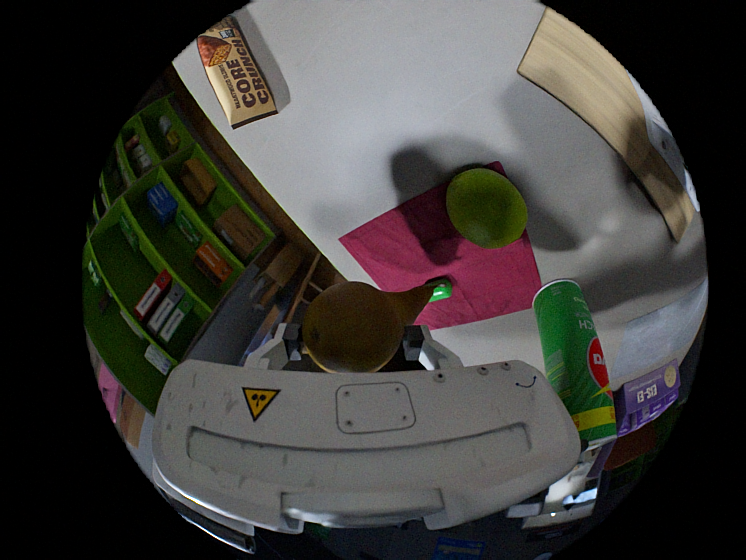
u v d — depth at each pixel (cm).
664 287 17.3
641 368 30.4
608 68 5.8
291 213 25.1
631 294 20.4
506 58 10.2
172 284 97.9
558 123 12.5
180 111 88.2
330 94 15.1
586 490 416.1
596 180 14.3
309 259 174.2
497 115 13.8
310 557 254.2
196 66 10.8
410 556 272.4
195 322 119.5
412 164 18.6
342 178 20.9
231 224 130.0
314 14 9.1
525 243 20.9
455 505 5.2
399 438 7.6
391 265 27.3
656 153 8.3
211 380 8.1
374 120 16.4
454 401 9.3
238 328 172.4
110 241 63.9
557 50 7.4
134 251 85.1
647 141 8.3
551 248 20.5
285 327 13.5
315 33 10.7
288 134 18.2
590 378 14.1
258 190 137.1
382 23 9.9
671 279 15.9
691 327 17.4
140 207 87.0
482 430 8.0
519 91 11.9
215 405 7.1
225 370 8.8
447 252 24.1
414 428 8.1
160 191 87.1
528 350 33.3
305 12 8.7
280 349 12.5
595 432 10.9
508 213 14.2
